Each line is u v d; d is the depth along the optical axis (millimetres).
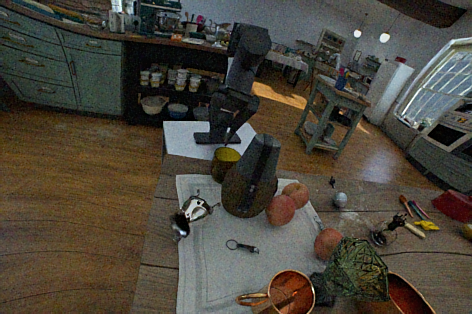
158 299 292
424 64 3945
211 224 461
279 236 481
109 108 1852
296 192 522
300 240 485
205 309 301
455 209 753
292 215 468
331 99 2095
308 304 272
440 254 557
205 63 1746
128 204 1280
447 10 3498
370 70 5619
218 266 381
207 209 407
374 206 680
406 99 4416
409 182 2831
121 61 1577
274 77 5626
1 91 1780
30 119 1620
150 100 2146
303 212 568
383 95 4523
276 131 2779
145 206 1318
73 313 733
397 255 504
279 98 4054
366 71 5797
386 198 749
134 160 1632
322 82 2245
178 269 354
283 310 323
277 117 3193
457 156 2878
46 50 1427
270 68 6527
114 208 1213
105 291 813
